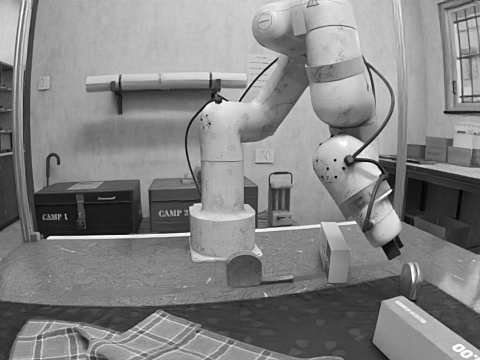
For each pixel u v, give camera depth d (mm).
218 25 1893
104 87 1609
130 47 1803
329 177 407
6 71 2970
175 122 1955
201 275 494
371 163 396
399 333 261
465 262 488
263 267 527
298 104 2101
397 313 269
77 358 266
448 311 342
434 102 2235
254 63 1985
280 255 579
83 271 481
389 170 1958
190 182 1712
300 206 2236
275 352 301
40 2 1588
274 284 465
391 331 274
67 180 1865
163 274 493
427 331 231
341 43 372
